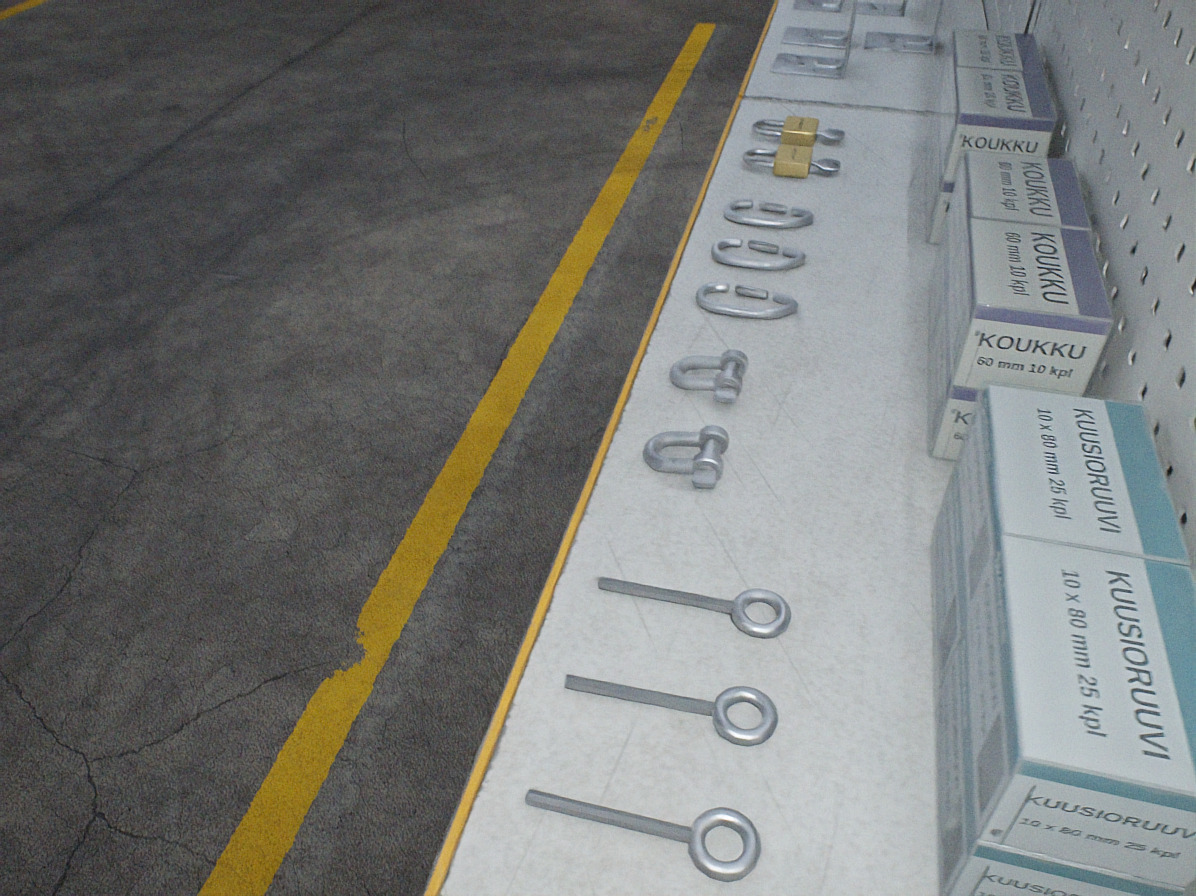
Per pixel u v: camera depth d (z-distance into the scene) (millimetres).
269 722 1766
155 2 5357
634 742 458
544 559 2075
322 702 1799
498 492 2240
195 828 1609
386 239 3199
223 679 1840
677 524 572
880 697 477
